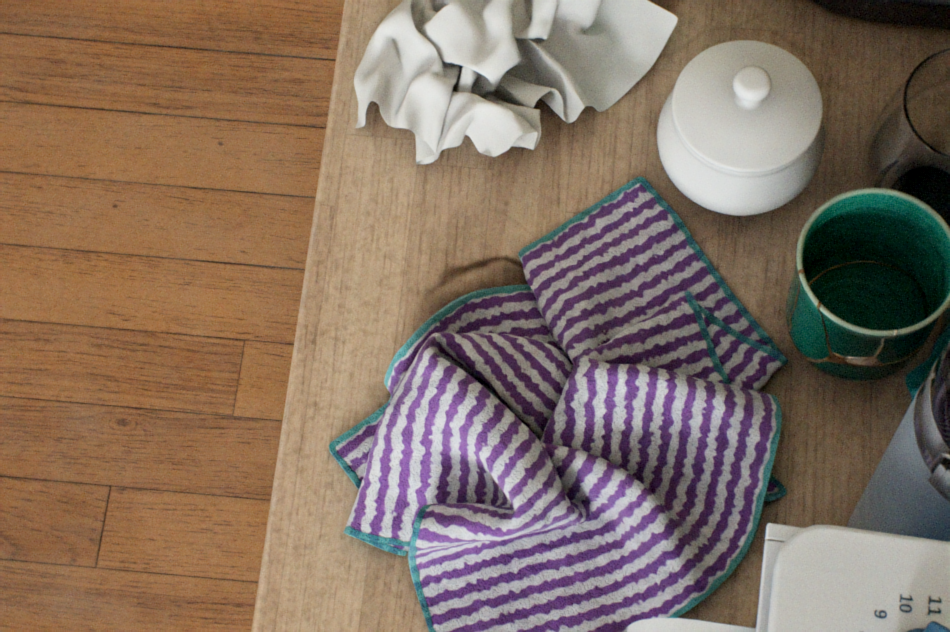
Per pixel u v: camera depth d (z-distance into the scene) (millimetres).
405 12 1085
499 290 1052
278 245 2037
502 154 1097
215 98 2108
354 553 1006
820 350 1000
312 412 1037
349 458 1024
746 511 1000
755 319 1055
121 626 1880
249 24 2144
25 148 2086
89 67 2125
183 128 2094
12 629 1880
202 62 2125
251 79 2116
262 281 2021
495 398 983
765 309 1057
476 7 1089
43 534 1917
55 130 2095
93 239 2043
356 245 1076
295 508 1016
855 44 1122
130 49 2133
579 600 992
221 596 1890
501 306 1051
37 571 1903
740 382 1032
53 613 1886
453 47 1074
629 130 1102
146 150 2084
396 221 1081
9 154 2084
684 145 1027
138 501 1929
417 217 1082
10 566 1905
